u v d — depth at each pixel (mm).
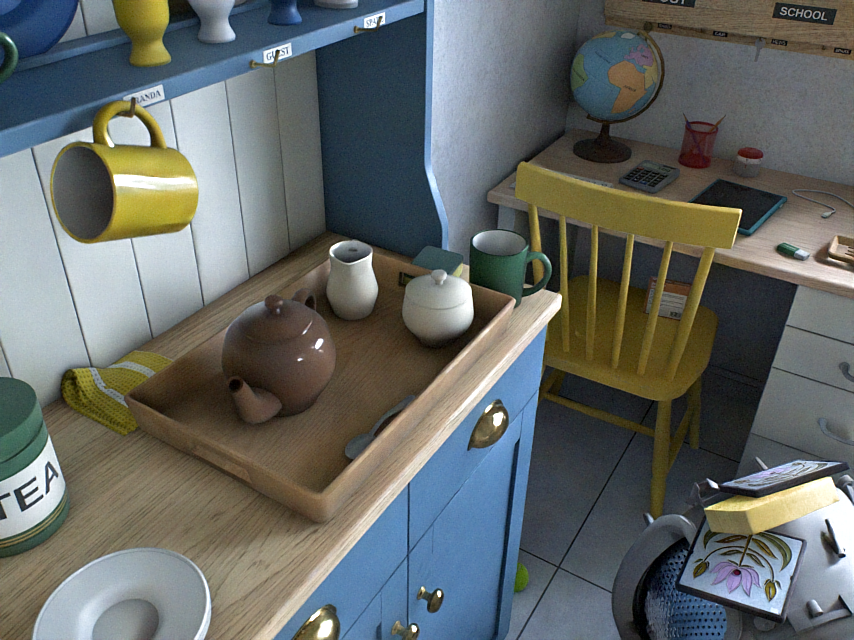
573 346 1813
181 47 791
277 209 1191
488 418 1050
